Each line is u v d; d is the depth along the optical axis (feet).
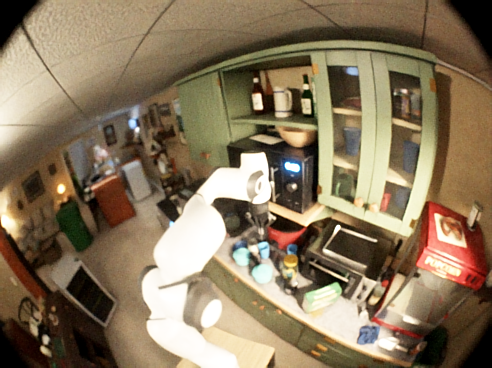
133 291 6.622
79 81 1.414
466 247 0.845
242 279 3.797
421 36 0.609
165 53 2.027
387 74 1.250
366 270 2.433
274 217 2.497
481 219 0.954
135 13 0.659
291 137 2.836
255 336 4.836
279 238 4.156
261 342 4.601
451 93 1.000
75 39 0.509
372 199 2.082
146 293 1.153
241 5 0.977
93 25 0.503
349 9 0.798
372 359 1.743
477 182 1.011
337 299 2.891
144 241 9.671
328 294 2.620
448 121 1.289
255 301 4.143
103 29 0.642
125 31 0.875
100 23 0.536
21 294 1.644
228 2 0.894
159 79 4.184
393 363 1.194
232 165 3.752
